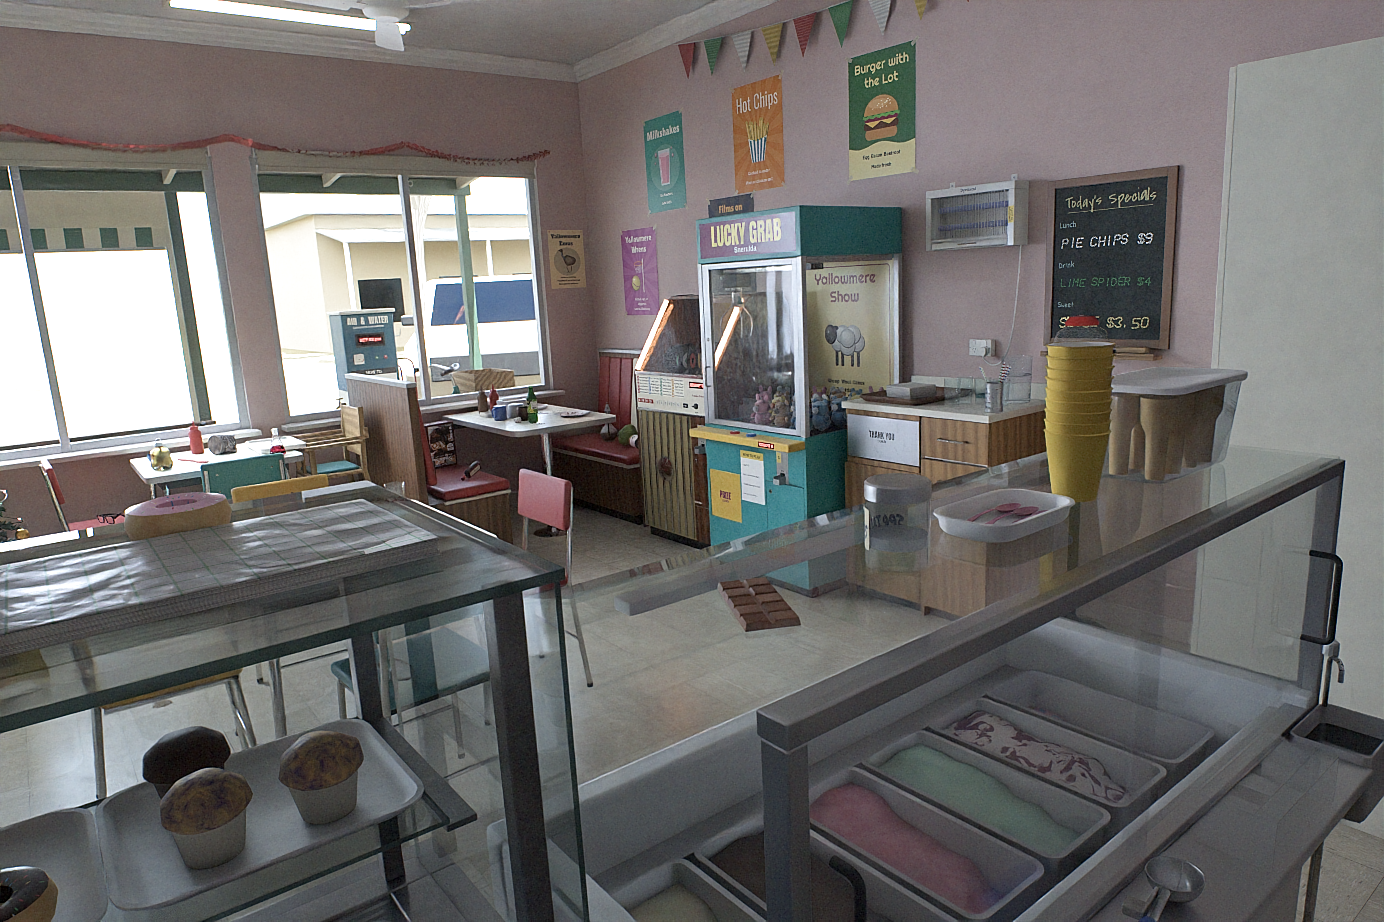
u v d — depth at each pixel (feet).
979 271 13.187
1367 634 7.343
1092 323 11.112
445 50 18.513
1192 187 10.653
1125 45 10.985
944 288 13.726
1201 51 10.315
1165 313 11.107
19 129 14.487
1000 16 12.235
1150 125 10.915
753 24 16.007
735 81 16.624
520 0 15.693
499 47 18.644
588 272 21.685
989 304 13.146
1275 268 7.449
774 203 16.348
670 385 16.500
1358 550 7.300
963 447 11.898
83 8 14.651
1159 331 11.227
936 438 12.227
